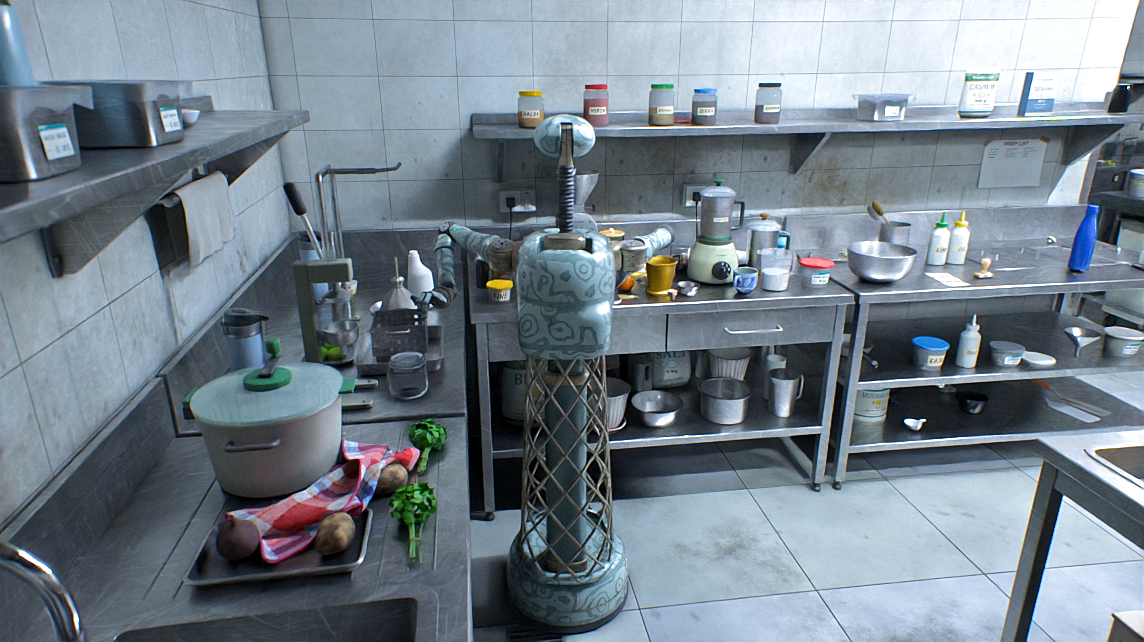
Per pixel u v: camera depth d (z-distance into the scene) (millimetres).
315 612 1131
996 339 3211
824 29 2974
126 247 1519
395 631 1166
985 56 3116
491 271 2662
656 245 2128
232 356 1688
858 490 2939
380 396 1834
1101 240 5869
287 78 2735
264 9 2648
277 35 2682
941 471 3077
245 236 2321
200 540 1290
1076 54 3175
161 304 1671
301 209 1684
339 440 1498
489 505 2716
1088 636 2218
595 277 1845
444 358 2066
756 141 3088
